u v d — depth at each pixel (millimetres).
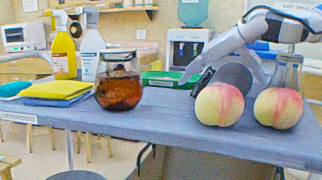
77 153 2453
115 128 533
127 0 2263
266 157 411
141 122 530
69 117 584
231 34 491
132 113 582
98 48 852
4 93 740
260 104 459
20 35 3097
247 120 516
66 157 2402
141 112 585
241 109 451
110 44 2556
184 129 487
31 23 2740
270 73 604
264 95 454
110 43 2652
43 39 2946
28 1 2878
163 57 2474
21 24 2716
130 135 524
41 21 2933
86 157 2378
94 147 2548
